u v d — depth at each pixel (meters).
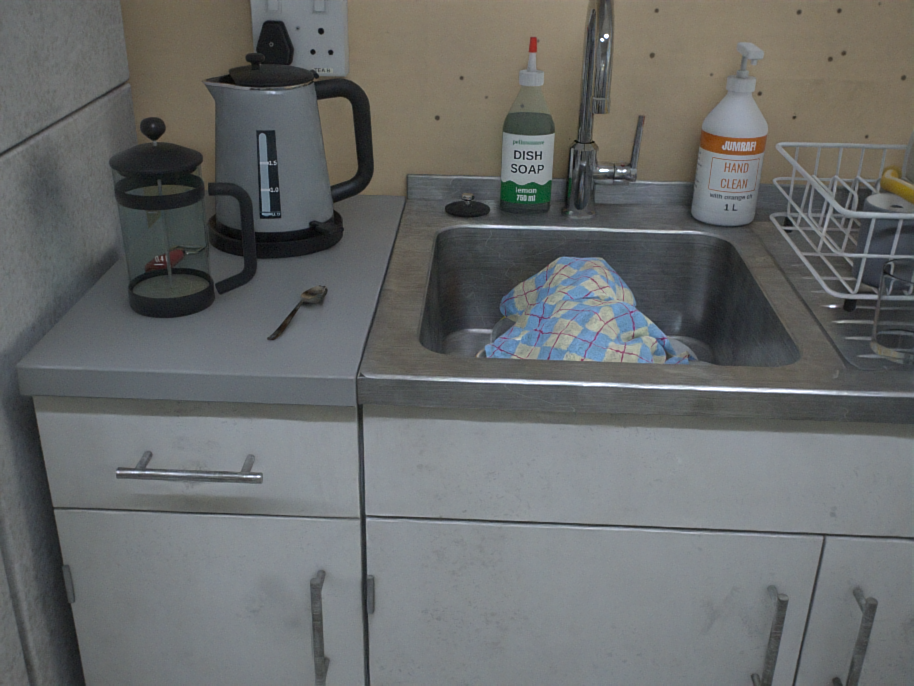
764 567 1.095
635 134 1.418
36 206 1.119
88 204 1.264
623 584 1.113
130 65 1.475
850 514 1.060
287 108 1.234
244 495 1.082
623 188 1.506
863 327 1.139
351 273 1.242
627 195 1.511
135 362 1.012
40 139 1.125
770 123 1.473
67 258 1.206
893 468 1.034
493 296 1.458
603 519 1.076
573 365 1.025
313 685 1.196
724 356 1.362
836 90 1.449
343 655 1.174
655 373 1.012
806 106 1.461
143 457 1.049
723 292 1.398
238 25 1.444
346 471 1.063
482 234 1.425
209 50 1.461
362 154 1.340
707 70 1.444
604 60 1.204
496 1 1.415
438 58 1.452
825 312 1.176
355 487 1.072
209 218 1.423
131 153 1.058
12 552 1.094
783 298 1.196
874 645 1.135
